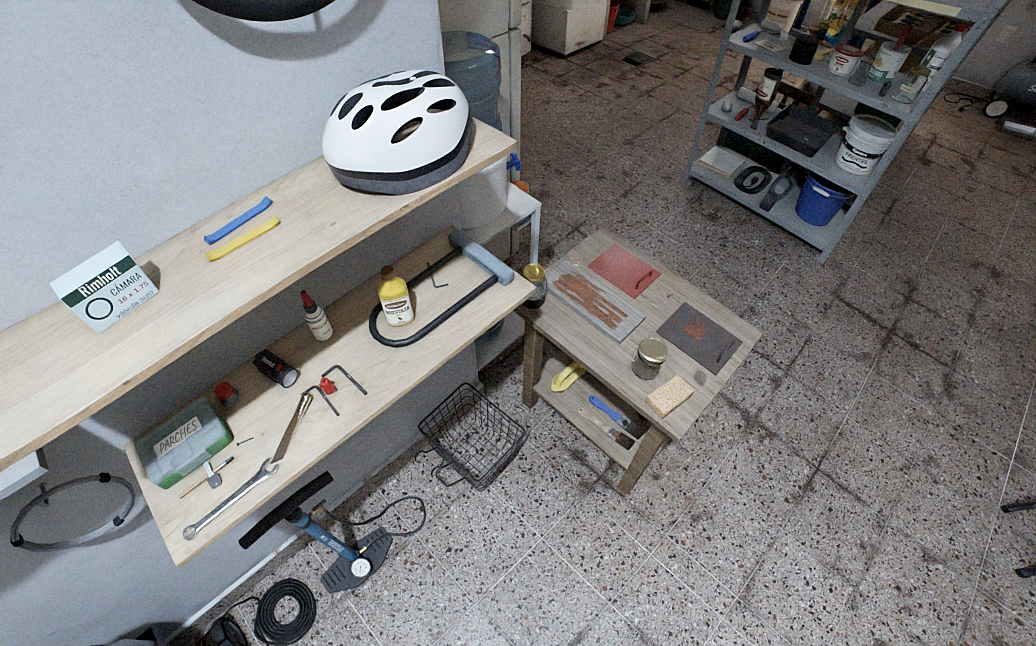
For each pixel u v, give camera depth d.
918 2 1.481
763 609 1.389
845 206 2.604
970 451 1.682
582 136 3.002
